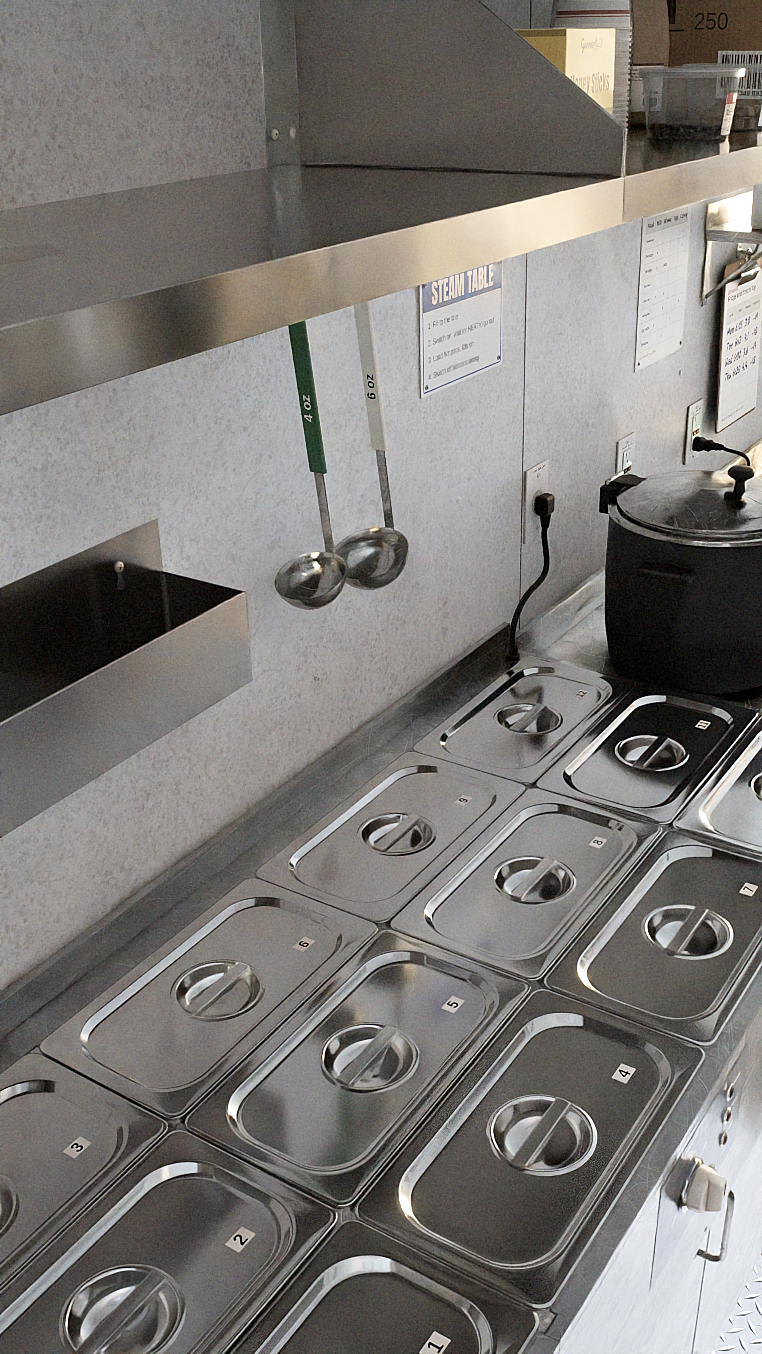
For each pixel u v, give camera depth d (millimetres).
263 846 1517
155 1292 977
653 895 1413
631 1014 1233
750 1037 1240
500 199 1002
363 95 1239
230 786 1484
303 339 1303
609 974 1298
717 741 1709
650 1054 1193
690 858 1473
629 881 1425
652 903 1400
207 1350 925
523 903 1407
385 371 1559
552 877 1473
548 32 1197
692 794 1580
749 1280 2040
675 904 1395
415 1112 1129
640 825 1523
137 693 1151
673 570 1825
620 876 1433
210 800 1458
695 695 1824
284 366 1394
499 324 1761
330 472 1510
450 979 1298
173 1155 1092
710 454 2603
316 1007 1255
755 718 1747
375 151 1255
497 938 1354
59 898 1284
